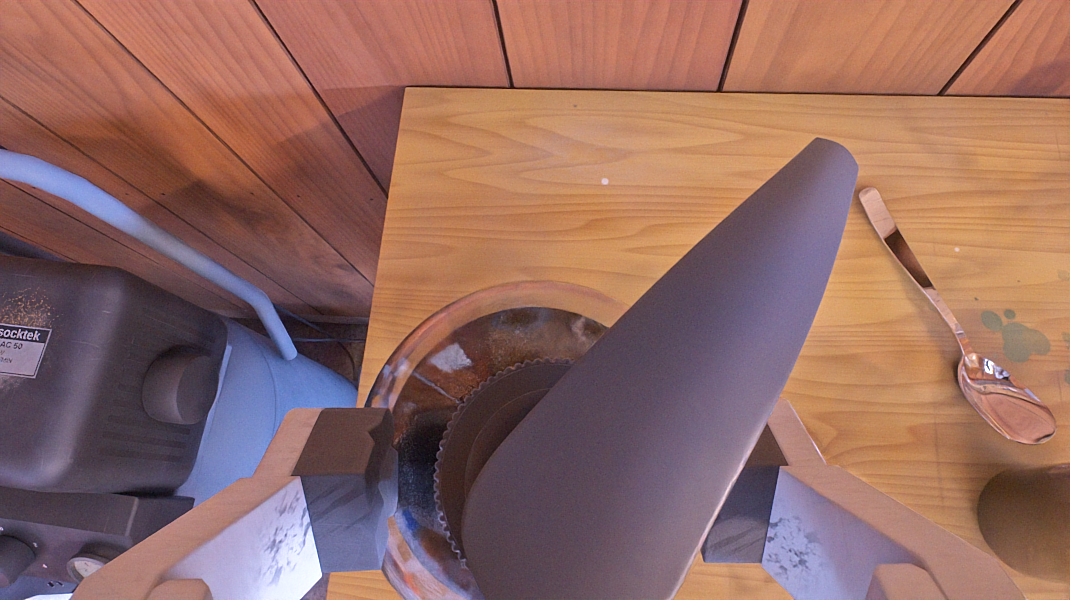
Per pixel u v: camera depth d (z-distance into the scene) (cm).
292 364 95.4
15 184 85.3
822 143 6.1
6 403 55.0
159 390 61.4
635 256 51.2
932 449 45.5
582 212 52.7
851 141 52.6
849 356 47.7
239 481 8.5
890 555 7.4
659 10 46.8
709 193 52.3
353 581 45.9
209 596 6.9
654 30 48.8
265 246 101.2
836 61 50.5
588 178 53.5
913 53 49.0
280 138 68.5
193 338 68.7
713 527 9.2
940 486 44.8
